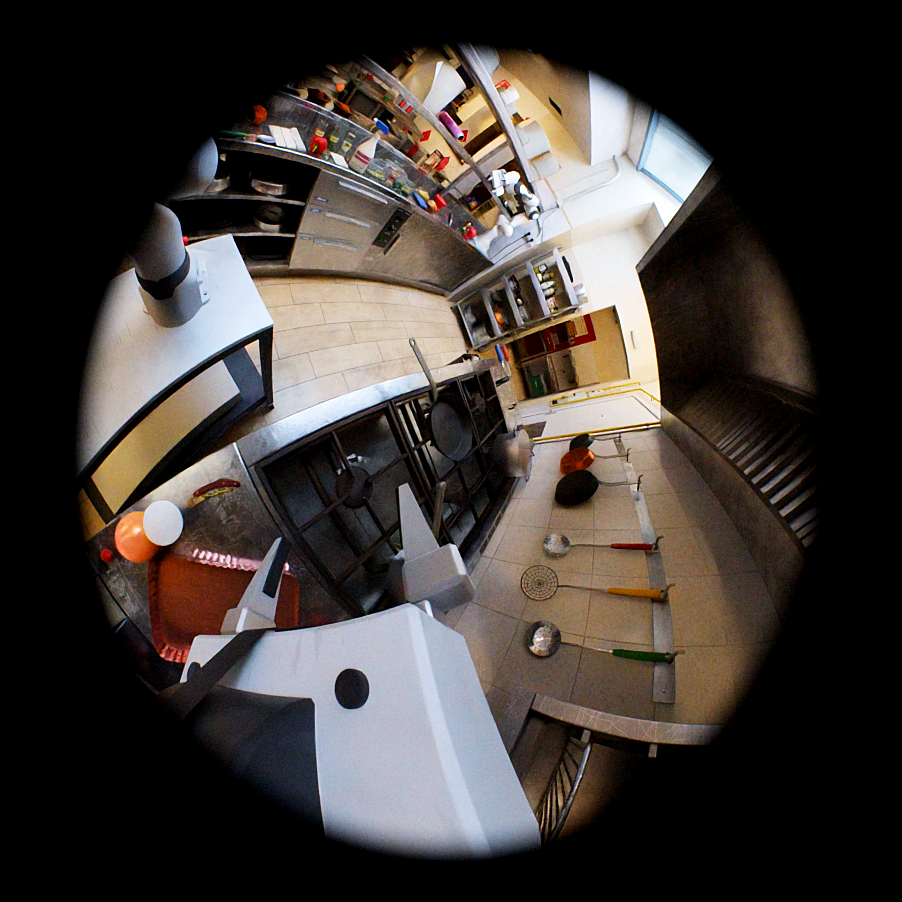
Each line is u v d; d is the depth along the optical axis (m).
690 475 0.497
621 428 1.075
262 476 0.271
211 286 0.190
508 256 1.690
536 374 4.741
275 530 0.289
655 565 0.358
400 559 0.468
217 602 0.159
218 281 0.201
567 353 4.031
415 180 0.735
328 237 0.718
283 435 0.324
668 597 0.264
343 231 0.733
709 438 0.441
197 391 0.386
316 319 1.070
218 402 0.466
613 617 0.327
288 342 0.926
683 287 0.460
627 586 0.371
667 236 0.253
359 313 1.356
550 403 2.409
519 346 4.209
